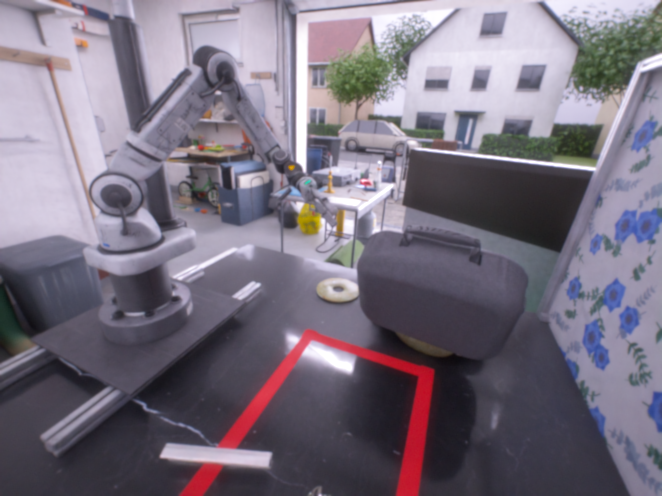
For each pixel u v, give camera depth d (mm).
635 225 500
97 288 1618
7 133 1455
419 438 452
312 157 4606
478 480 402
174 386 514
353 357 603
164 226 630
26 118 1507
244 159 3851
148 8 3659
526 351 650
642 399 410
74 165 1736
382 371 573
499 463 425
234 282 854
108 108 3848
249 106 592
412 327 558
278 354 599
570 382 574
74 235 1810
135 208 509
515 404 520
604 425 473
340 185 2318
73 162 1729
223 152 3394
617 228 548
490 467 419
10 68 1420
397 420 478
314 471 401
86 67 3543
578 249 677
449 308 469
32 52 1464
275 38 3106
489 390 545
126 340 547
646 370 413
